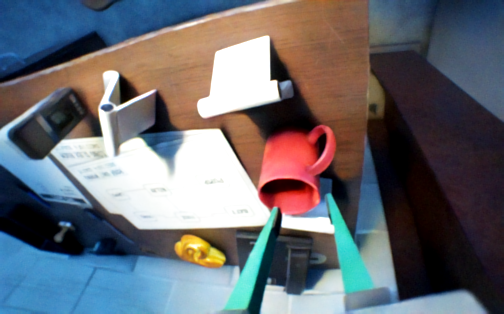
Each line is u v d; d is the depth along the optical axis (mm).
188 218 601
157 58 306
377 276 668
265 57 254
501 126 436
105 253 800
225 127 376
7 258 1082
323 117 337
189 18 941
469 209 320
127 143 431
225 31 270
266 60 252
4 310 875
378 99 1057
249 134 380
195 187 497
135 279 849
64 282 902
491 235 284
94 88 354
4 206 767
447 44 729
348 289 86
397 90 641
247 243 600
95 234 842
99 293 835
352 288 86
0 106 416
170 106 362
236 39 276
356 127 339
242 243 603
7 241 1175
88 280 886
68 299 842
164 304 759
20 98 392
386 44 895
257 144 392
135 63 315
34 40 1091
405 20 817
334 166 401
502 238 278
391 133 995
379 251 719
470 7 603
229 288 759
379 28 857
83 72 335
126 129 334
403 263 661
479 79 592
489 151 394
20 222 761
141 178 504
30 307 857
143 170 481
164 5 911
